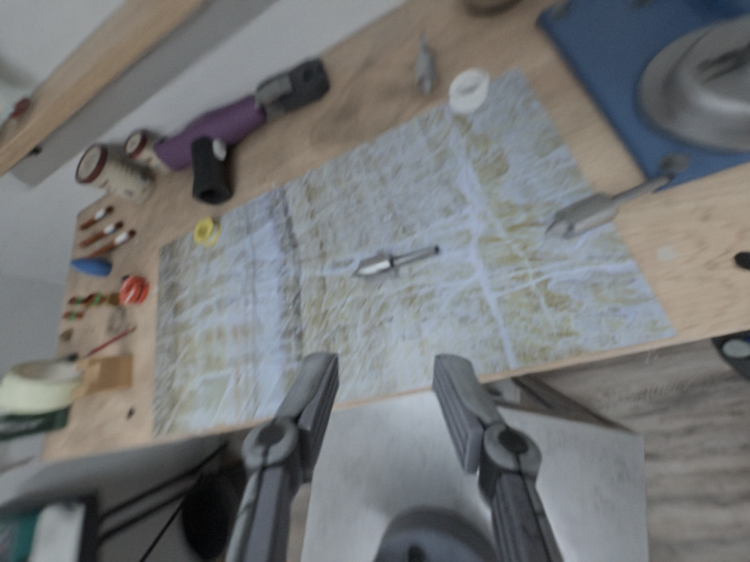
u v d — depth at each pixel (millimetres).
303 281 363
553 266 259
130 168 527
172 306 452
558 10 301
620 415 828
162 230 520
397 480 341
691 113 227
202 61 440
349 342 318
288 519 51
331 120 419
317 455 66
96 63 337
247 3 385
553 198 272
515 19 340
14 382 405
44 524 578
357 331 318
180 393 400
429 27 390
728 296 211
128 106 477
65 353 550
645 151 245
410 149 349
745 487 700
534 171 285
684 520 728
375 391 294
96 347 514
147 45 332
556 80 303
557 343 243
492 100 322
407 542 283
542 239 268
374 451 359
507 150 301
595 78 276
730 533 691
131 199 558
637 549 251
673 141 236
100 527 632
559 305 250
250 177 459
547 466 290
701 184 234
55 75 391
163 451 1122
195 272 450
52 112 376
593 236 252
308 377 79
